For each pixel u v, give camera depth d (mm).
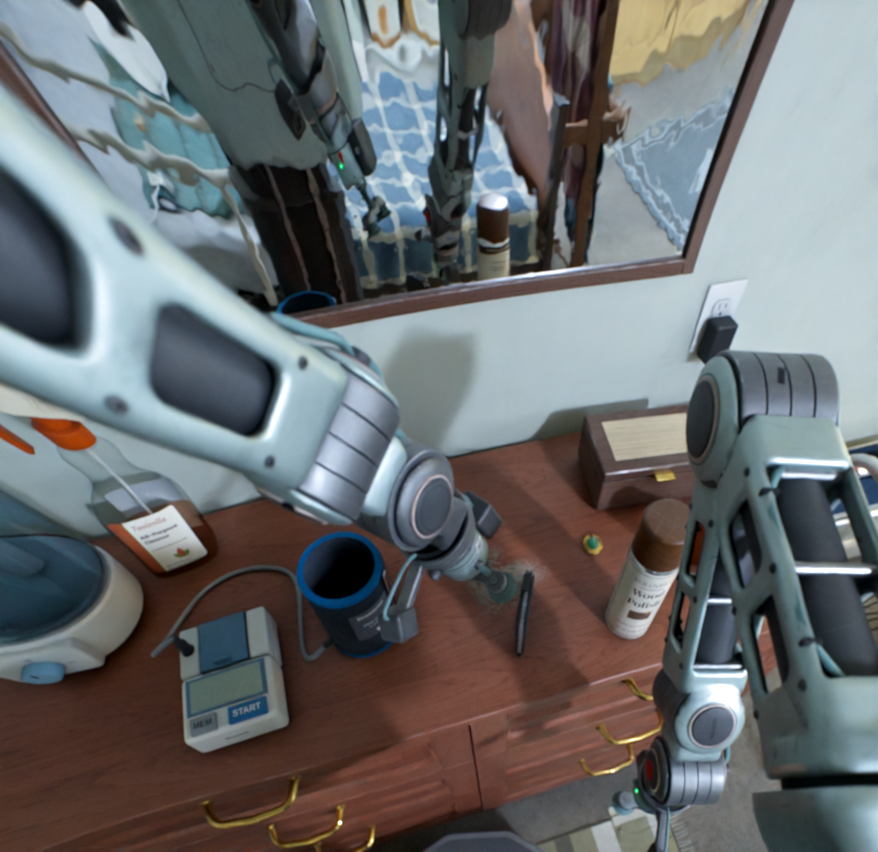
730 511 352
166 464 746
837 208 753
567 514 837
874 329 962
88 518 787
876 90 682
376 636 677
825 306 876
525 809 1443
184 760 637
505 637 729
